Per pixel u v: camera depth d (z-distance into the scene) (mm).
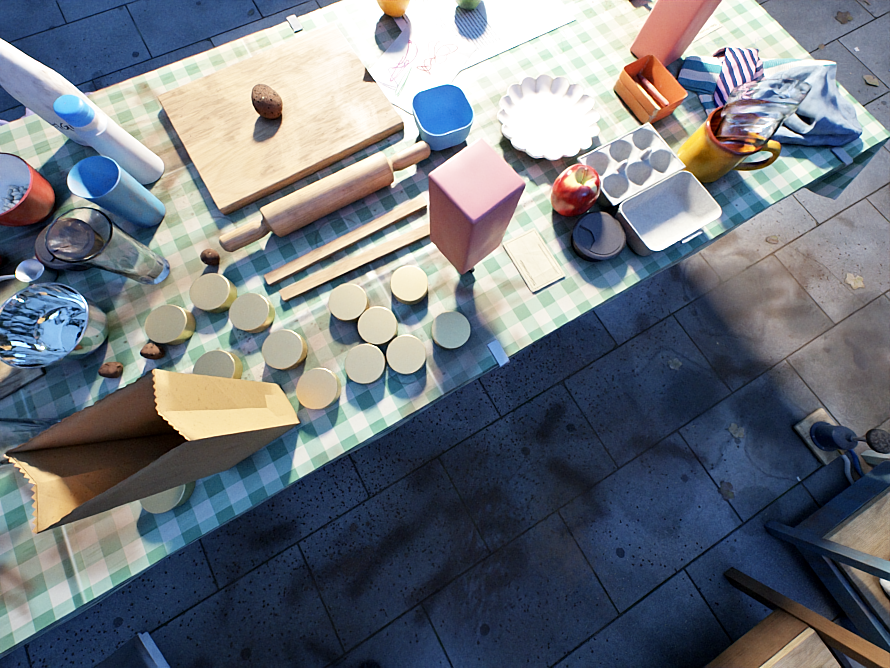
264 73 521
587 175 446
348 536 1037
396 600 1002
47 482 223
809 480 1114
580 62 565
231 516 394
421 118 518
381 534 1041
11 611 367
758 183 520
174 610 981
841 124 509
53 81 418
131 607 980
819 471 1122
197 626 974
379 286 464
